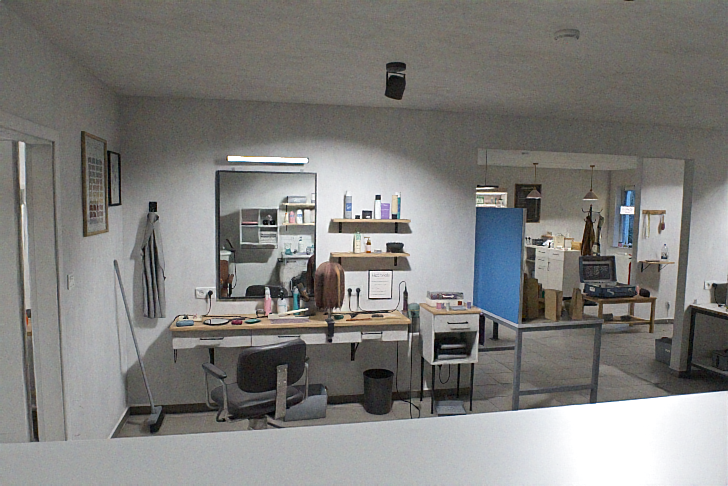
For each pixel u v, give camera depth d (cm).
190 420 393.5
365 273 429.5
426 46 253.7
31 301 255.3
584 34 229.0
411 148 427.7
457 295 448.1
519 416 21.2
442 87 343.1
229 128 396.9
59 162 257.1
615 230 1062.6
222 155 397.7
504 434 19.5
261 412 308.3
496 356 575.5
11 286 248.6
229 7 204.9
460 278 447.2
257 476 16.2
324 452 17.9
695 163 486.3
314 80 329.2
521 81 321.1
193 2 199.5
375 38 242.7
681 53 251.3
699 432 19.5
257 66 296.0
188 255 399.4
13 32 207.1
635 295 695.8
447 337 445.0
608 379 500.2
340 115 413.3
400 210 430.6
